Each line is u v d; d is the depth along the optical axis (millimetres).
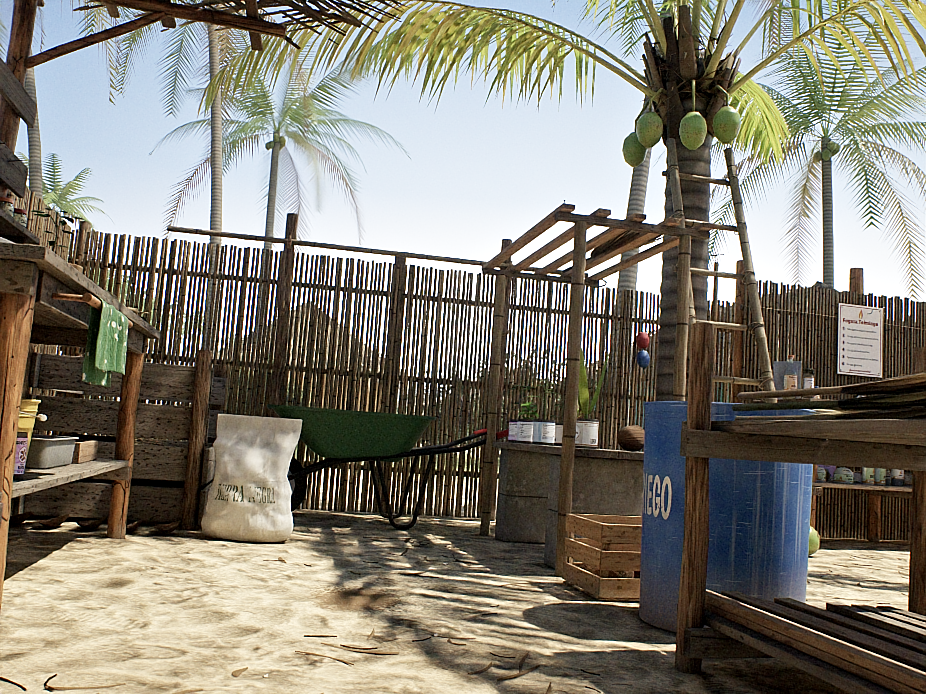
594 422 3215
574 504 3186
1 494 1709
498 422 4933
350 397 4887
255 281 4829
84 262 4635
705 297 4566
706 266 4586
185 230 4607
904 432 1291
